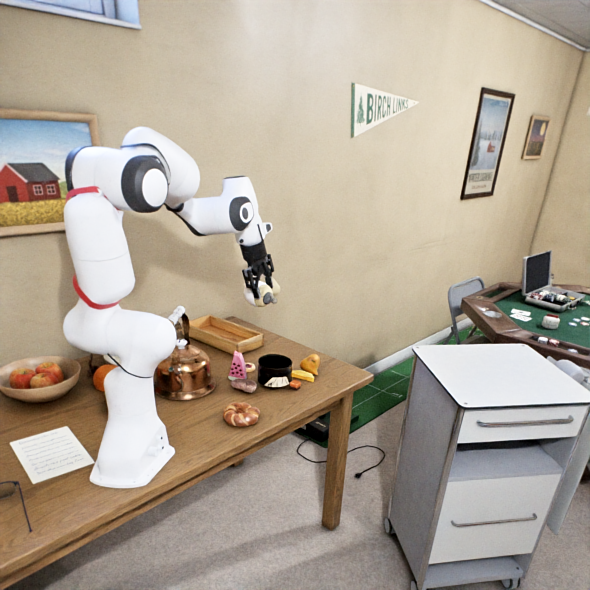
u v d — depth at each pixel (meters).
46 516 1.082
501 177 3.935
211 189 1.966
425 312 3.796
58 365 1.592
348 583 1.908
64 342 1.741
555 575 2.021
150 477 1.209
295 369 1.803
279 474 2.459
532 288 2.752
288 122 2.136
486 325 2.350
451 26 2.749
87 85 1.509
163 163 1.044
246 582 1.878
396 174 2.863
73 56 1.455
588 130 4.415
